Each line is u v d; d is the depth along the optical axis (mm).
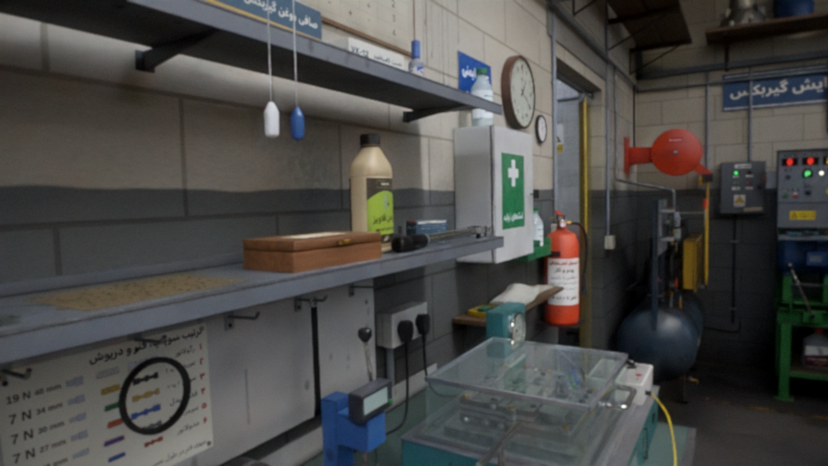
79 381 691
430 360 1553
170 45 745
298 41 733
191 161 869
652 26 3654
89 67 727
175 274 782
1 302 577
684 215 4387
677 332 3360
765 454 2785
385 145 1342
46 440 656
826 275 3550
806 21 3560
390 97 1204
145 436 771
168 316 572
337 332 1145
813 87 3848
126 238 777
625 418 1010
